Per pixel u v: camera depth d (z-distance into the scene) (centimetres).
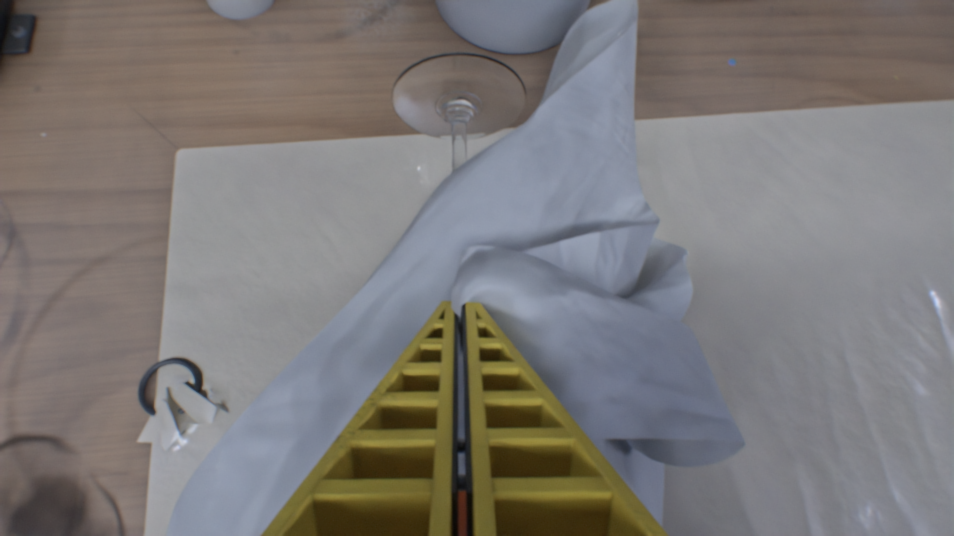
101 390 27.4
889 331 30.1
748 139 33.9
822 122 34.6
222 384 27.5
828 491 27.1
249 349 28.3
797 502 26.9
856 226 32.2
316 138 32.8
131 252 29.9
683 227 31.7
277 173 31.8
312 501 8.1
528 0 31.0
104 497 25.8
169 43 34.6
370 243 30.5
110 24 34.9
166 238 30.2
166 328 28.4
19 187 30.9
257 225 30.6
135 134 32.3
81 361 27.8
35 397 27.1
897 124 34.8
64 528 25.2
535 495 8.1
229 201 31.0
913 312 30.6
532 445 9.5
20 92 33.0
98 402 27.2
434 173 32.2
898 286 31.1
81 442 26.5
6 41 33.7
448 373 11.8
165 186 31.3
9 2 34.6
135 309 28.8
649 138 33.7
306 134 32.8
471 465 8.9
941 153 34.2
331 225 30.8
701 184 32.7
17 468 26.0
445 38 35.7
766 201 32.5
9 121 32.3
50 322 28.4
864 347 29.8
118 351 28.1
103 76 33.6
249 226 30.6
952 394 29.1
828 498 27.0
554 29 33.8
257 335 28.5
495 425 11.0
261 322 28.8
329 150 32.4
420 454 9.6
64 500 25.6
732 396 28.6
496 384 12.3
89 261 29.6
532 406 10.9
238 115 33.1
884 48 37.0
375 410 10.6
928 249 31.9
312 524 8.2
